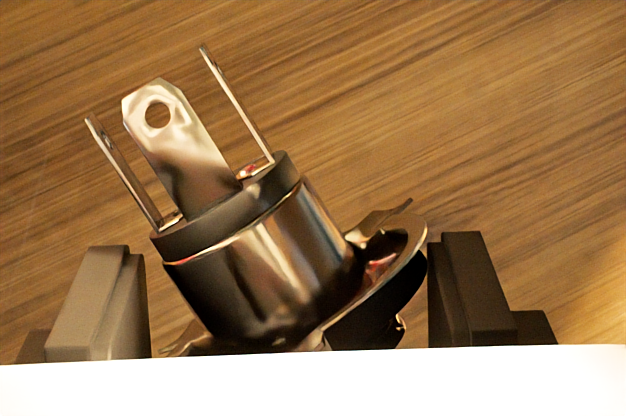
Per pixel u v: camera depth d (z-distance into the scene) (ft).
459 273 0.603
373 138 1.326
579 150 1.402
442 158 1.356
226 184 0.618
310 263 0.624
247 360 0.419
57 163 1.236
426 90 1.328
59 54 1.207
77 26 1.204
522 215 1.404
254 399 0.391
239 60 1.260
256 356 0.422
